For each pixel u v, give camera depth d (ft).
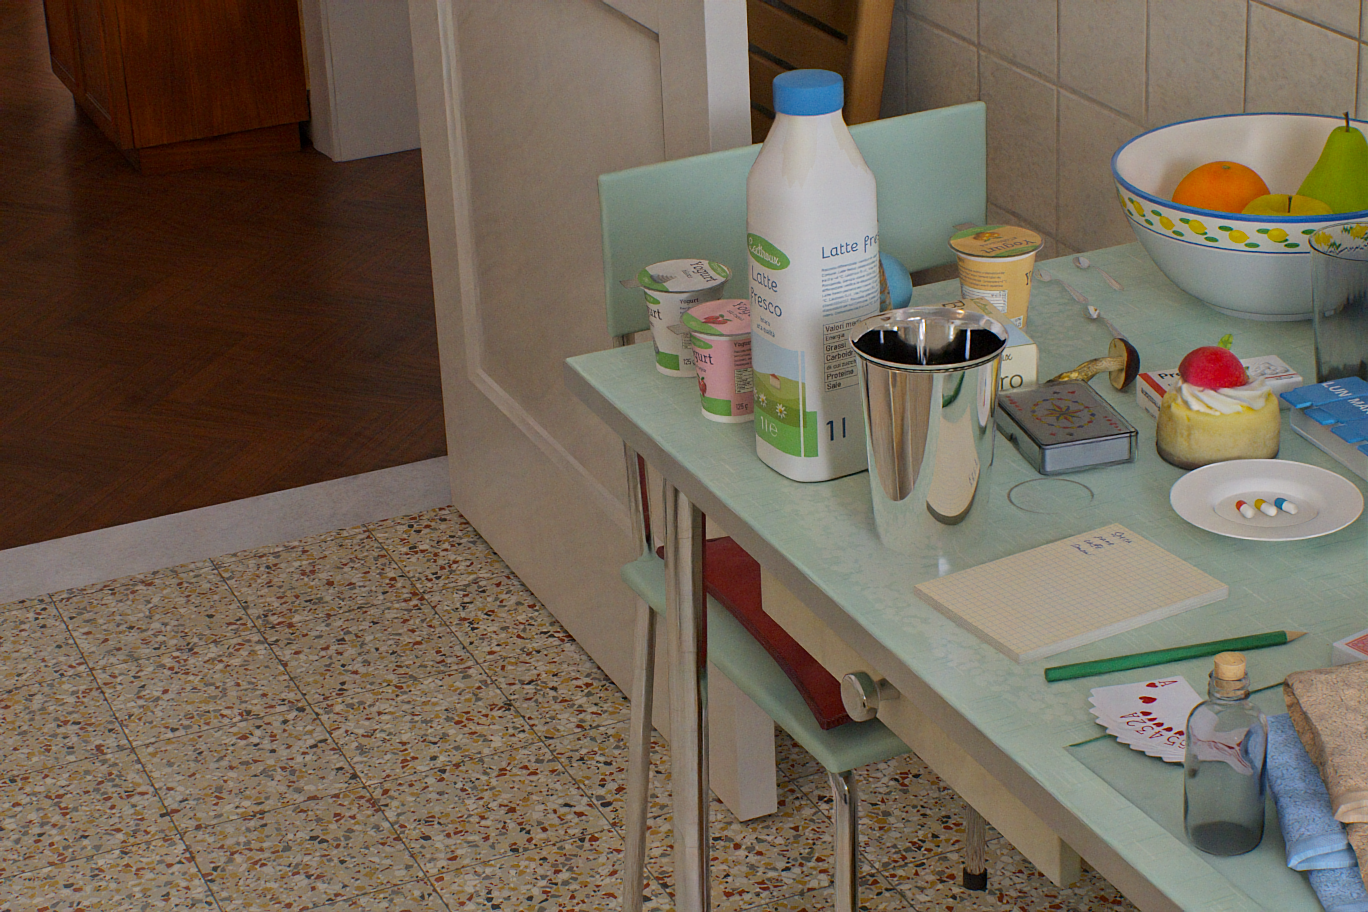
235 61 16.172
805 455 5.984
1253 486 5.827
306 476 12.320
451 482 11.869
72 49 16.820
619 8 9.016
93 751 10.204
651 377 6.592
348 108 16.230
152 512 12.053
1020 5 8.749
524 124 10.130
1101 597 5.425
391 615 11.074
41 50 18.812
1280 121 7.099
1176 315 6.794
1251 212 6.634
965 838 9.402
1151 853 4.641
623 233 7.611
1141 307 6.852
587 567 10.447
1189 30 7.906
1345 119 6.784
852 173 5.797
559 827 9.583
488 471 11.349
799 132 5.765
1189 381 5.953
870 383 5.554
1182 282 6.712
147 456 12.598
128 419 12.994
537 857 9.417
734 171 7.693
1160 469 6.000
